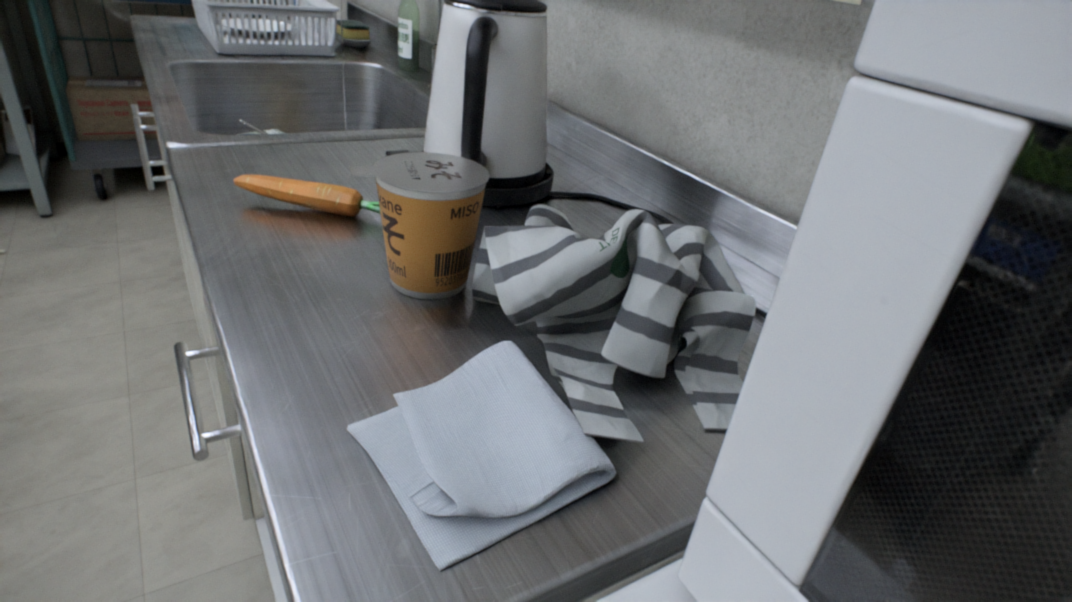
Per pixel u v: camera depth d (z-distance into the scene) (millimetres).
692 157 777
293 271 571
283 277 560
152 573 1159
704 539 241
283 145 862
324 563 321
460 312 543
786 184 668
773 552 211
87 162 2350
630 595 269
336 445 393
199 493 1324
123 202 2475
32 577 1127
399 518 350
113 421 1472
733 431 217
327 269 581
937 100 144
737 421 215
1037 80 127
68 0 2570
